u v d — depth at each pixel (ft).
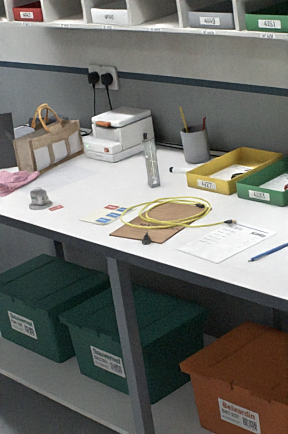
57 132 10.010
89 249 8.095
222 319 10.856
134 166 9.744
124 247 7.822
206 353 9.022
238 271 7.092
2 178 9.814
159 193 8.897
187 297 11.181
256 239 7.584
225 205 8.377
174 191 8.890
